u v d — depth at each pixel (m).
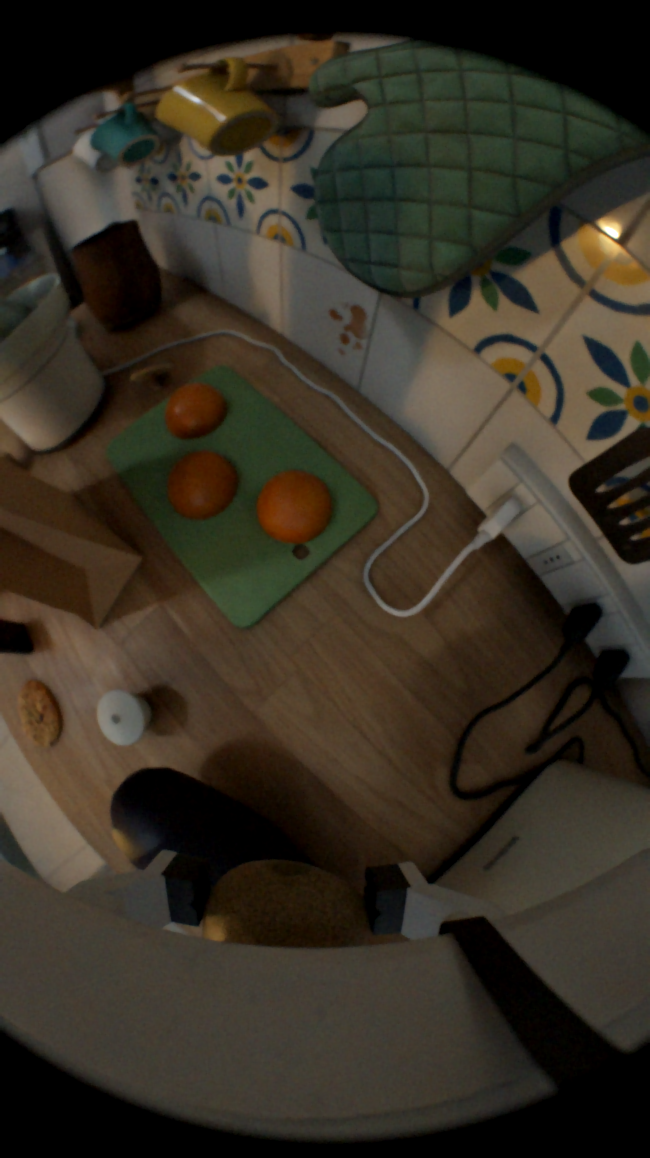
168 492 0.300
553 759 0.299
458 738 0.305
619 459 0.130
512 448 0.252
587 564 0.241
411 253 0.126
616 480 0.190
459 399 0.268
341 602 0.320
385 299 0.232
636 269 0.070
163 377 0.354
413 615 0.325
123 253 0.242
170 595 0.306
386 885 0.066
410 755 0.298
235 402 0.344
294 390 0.363
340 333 0.308
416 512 0.346
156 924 0.050
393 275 0.148
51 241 0.601
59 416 0.276
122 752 0.271
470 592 0.335
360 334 0.289
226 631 0.305
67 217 0.400
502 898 0.182
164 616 0.301
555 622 0.339
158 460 0.323
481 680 0.319
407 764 0.296
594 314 0.117
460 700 0.313
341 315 0.284
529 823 0.238
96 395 0.313
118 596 0.300
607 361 0.134
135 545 0.311
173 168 0.162
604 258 0.081
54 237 0.593
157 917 0.051
